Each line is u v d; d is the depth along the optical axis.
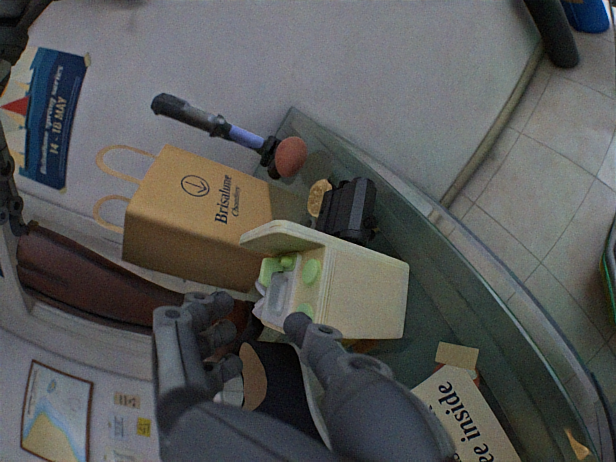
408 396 0.053
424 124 0.883
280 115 0.741
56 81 0.407
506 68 0.781
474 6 0.586
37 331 0.930
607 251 0.357
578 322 0.503
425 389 0.156
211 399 0.055
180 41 0.516
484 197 1.015
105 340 1.149
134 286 0.309
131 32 0.440
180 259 0.410
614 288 0.315
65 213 0.657
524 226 0.812
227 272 0.457
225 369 0.128
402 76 0.746
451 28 0.648
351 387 0.064
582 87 0.551
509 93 0.867
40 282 0.210
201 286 1.214
